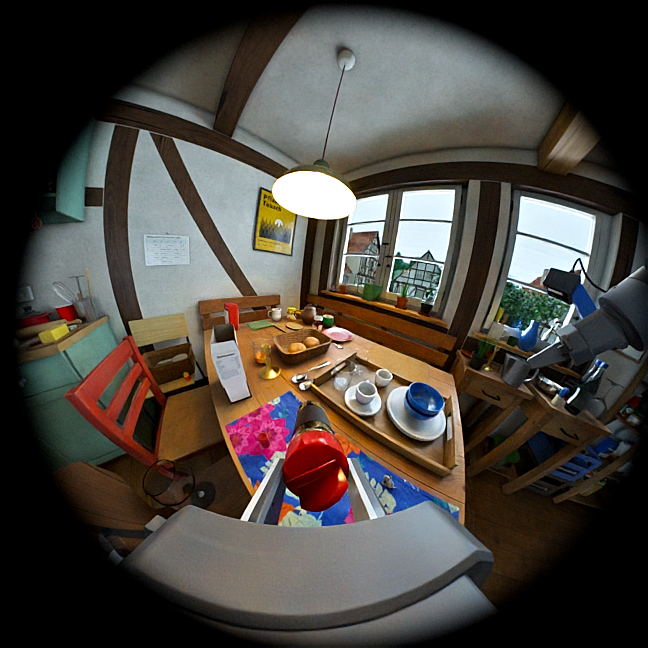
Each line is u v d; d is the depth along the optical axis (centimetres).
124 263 28.4
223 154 42.6
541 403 26.6
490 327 66.7
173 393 68.8
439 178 56.5
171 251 49.6
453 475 16.9
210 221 61.9
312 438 7.4
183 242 53.7
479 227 53.4
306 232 132.1
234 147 44.2
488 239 52.2
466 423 74.9
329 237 131.9
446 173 52.1
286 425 27.9
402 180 72.3
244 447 20.1
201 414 41.6
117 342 32.4
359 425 30.0
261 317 124.0
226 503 18.0
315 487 5.3
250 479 14.9
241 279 99.2
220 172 49.0
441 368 90.5
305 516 11.4
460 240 69.6
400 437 27.3
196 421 37.7
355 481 5.0
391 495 15.3
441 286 84.6
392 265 105.6
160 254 44.7
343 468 6.4
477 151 32.6
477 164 37.1
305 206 50.3
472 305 69.3
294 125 44.1
